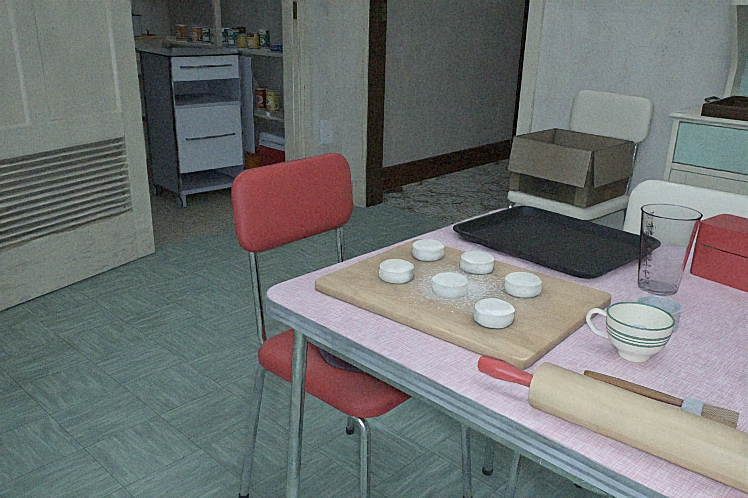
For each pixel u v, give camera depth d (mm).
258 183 1528
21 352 2452
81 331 2608
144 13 5449
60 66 2769
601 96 2922
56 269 2918
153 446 1966
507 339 974
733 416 827
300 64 3811
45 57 2708
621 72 2913
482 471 1887
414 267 1222
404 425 2085
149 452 1941
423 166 4807
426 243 1266
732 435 710
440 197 4444
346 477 1857
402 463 1917
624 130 2858
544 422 818
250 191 1516
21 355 2432
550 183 2735
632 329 923
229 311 2795
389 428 2069
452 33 4690
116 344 2518
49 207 3041
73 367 2362
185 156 3971
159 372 2341
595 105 2942
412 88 4543
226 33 4975
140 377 2309
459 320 1027
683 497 704
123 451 1943
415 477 1864
